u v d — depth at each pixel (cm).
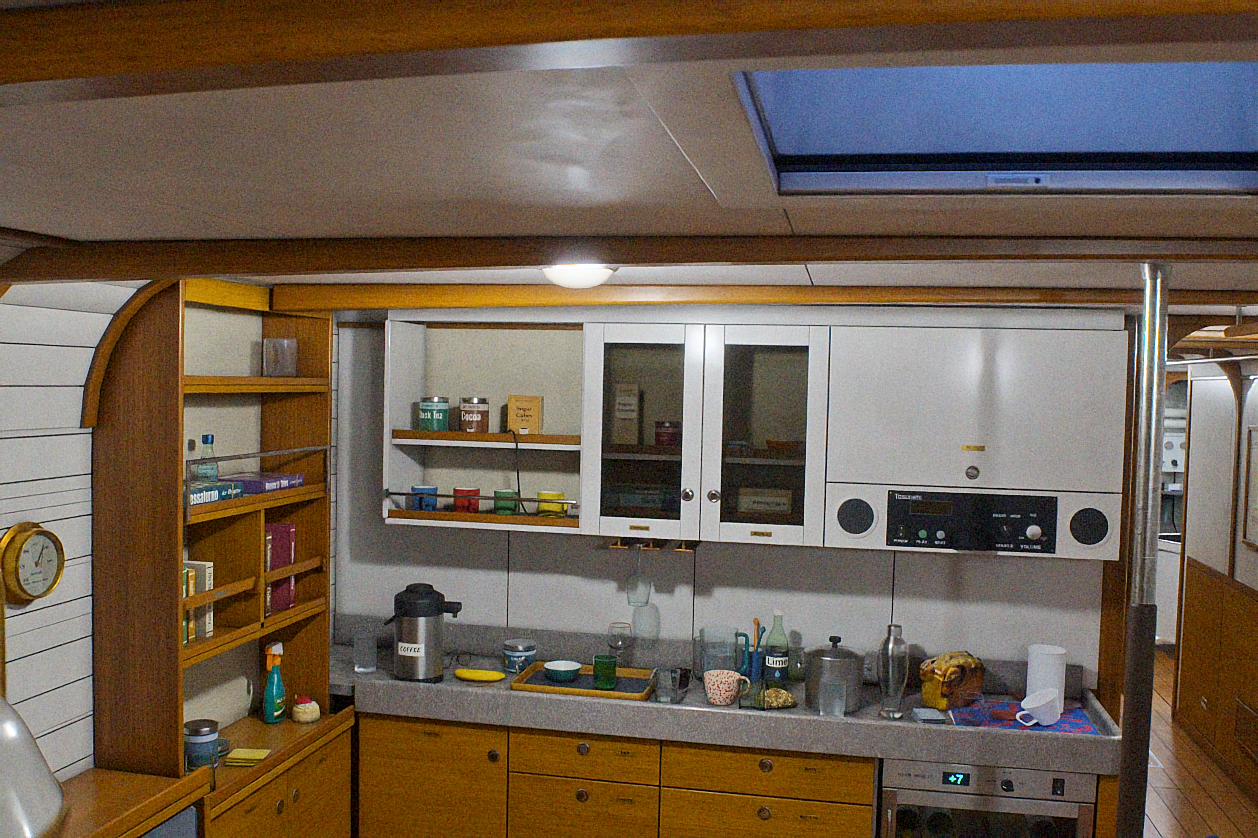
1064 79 126.3
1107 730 290.3
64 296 222.3
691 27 59.9
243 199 145.5
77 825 217.9
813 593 341.1
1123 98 125.0
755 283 251.7
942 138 129.1
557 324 353.4
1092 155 126.9
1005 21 57.2
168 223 170.0
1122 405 291.1
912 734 288.0
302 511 318.8
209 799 244.6
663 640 349.6
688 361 314.5
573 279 215.7
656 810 304.7
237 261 188.5
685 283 256.0
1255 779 484.2
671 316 317.0
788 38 60.8
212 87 71.1
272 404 319.7
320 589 318.5
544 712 308.4
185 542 285.1
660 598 351.0
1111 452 292.0
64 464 240.8
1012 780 285.0
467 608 364.3
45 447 234.7
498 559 361.5
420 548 367.0
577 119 97.4
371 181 130.6
